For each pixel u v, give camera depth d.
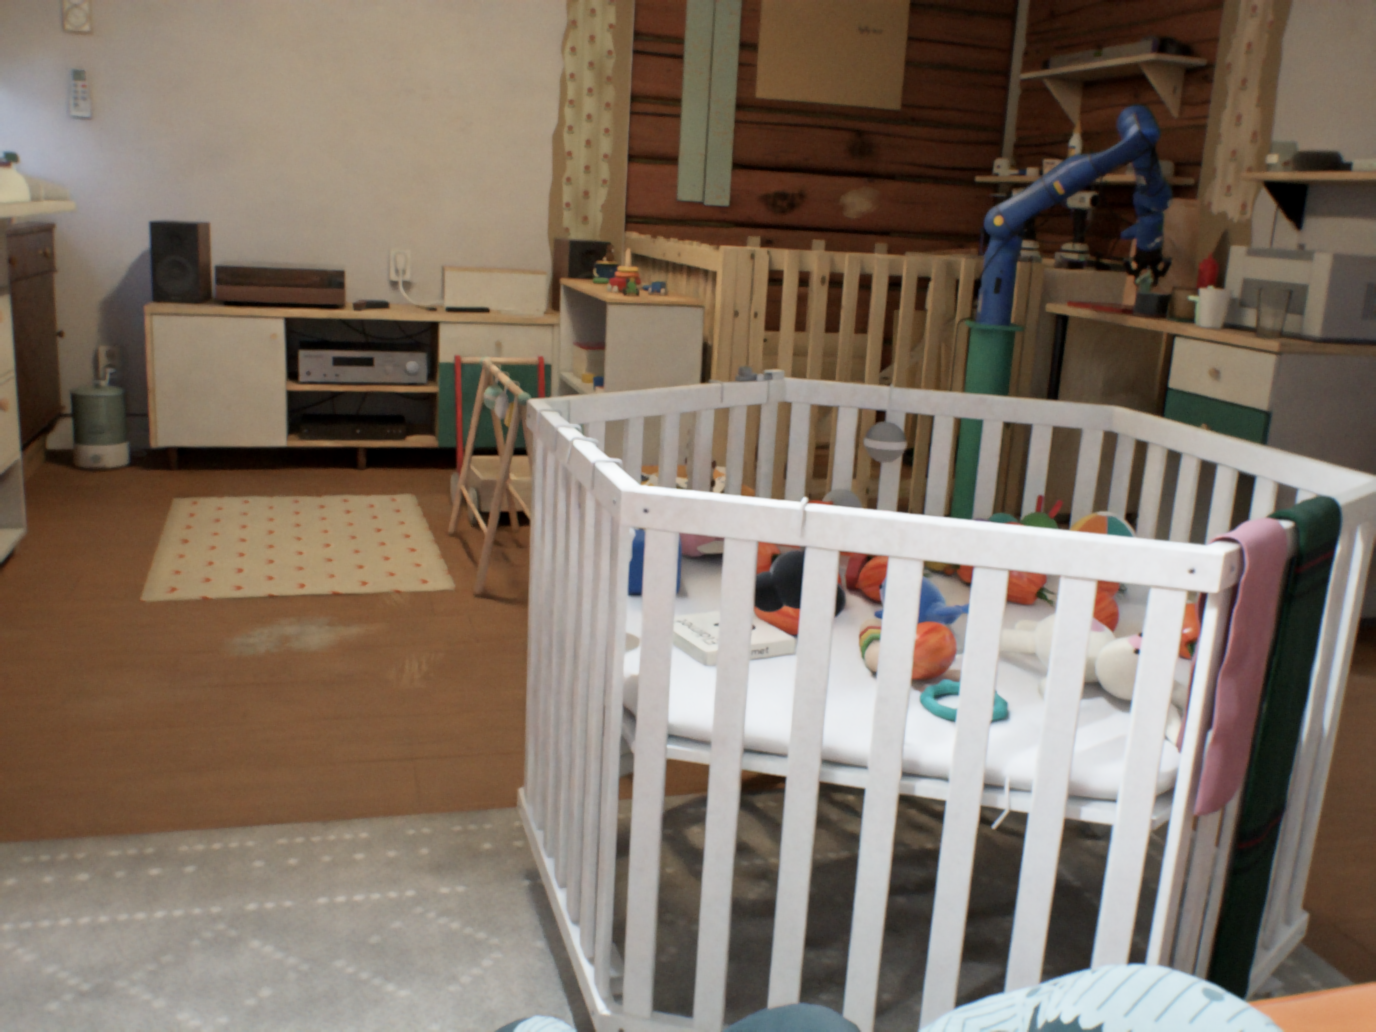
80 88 4.229
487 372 3.454
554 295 4.710
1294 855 1.528
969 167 5.242
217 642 2.705
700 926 1.308
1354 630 1.515
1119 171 4.351
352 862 1.839
